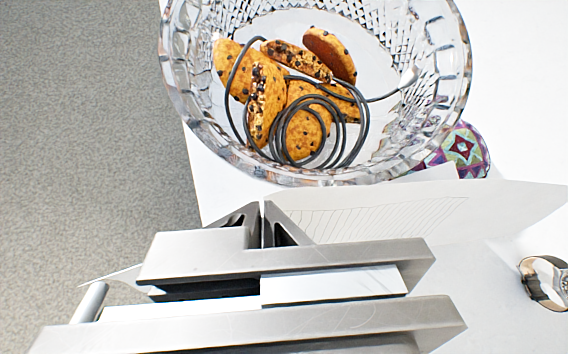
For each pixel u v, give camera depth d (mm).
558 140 380
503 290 322
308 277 65
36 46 1377
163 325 55
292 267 65
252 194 338
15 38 1383
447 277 323
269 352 53
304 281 64
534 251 337
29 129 1259
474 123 380
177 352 53
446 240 274
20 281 1090
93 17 1440
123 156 1247
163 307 65
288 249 69
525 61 413
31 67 1344
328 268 66
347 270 66
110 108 1307
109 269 1118
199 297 73
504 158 368
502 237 339
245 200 336
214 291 71
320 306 57
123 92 1333
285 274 66
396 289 62
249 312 56
